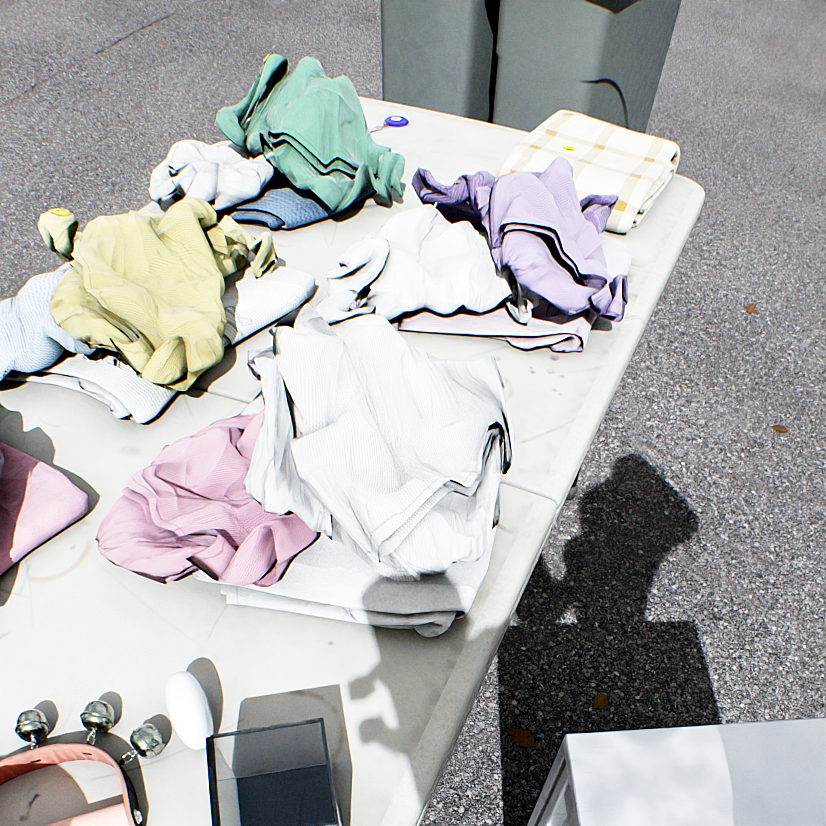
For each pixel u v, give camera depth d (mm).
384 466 585
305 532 580
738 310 2045
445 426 601
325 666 593
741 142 2840
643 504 1576
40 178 1990
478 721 1270
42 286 668
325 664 594
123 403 662
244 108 839
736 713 1356
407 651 611
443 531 581
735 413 1786
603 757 690
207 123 2296
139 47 2630
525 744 1262
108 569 606
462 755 1236
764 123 3053
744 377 1872
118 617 585
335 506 544
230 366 751
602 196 896
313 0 3215
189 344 649
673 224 1056
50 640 565
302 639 602
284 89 825
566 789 710
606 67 1197
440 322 817
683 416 1746
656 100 2970
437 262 798
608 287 774
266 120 841
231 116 817
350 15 3140
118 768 500
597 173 979
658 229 1039
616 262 924
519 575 668
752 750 717
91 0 2838
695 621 1444
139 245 634
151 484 556
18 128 2145
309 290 807
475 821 1184
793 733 734
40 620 572
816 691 1408
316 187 856
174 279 671
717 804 684
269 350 634
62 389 706
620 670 1363
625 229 989
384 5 1209
